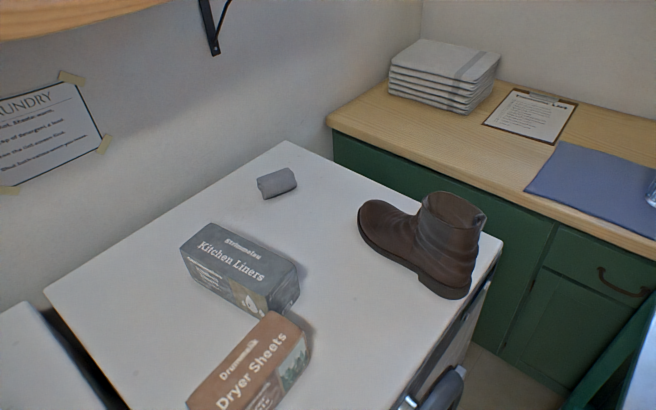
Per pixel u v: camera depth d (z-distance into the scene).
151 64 0.877
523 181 1.107
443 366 0.908
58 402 0.636
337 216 0.929
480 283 0.809
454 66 1.360
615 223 0.968
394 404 0.636
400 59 1.424
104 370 0.671
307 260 0.832
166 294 0.782
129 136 0.904
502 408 1.507
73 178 0.845
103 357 0.687
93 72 0.792
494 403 1.522
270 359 0.571
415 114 1.407
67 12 0.498
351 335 0.701
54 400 0.639
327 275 0.801
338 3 1.253
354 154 1.449
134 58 0.843
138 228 1.020
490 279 0.901
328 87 1.380
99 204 0.913
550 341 1.315
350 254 0.840
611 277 1.039
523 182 1.104
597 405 1.332
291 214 0.940
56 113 0.769
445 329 0.730
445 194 0.708
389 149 1.300
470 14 1.534
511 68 1.542
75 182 0.851
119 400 0.985
